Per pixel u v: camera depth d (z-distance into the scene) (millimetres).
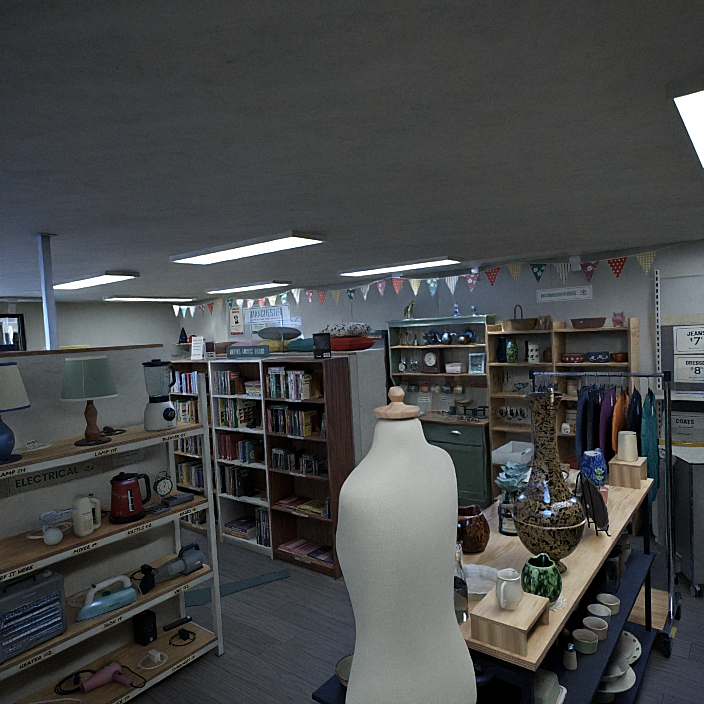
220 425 4590
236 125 1442
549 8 974
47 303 2737
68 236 2819
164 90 1217
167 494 3083
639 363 4552
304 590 3734
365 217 2728
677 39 1108
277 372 4114
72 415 2786
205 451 2950
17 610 2217
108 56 1060
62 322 7235
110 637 2938
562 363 4642
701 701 2476
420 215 2749
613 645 1937
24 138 1456
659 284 4434
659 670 2706
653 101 1426
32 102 1243
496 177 2099
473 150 1755
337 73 1179
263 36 1017
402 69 1176
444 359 5700
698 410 4310
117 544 2974
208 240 3150
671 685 2593
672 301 4386
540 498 1690
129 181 1900
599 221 3193
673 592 2935
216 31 992
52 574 2382
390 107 1377
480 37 1061
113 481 2633
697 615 3178
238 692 2705
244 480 4545
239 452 4469
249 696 2671
